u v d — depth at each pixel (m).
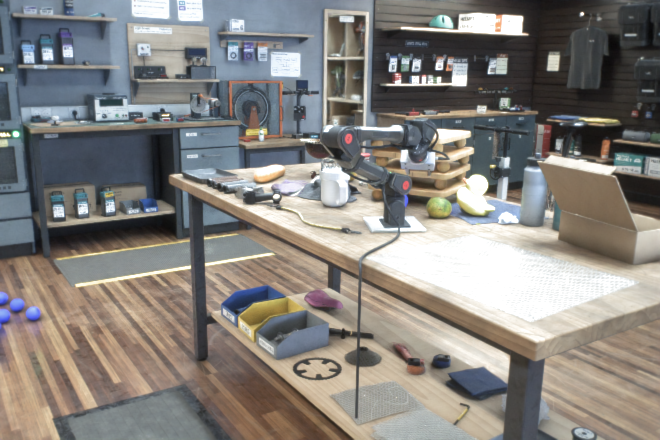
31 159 4.762
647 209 6.210
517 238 1.830
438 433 1.975
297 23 5.700
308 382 2.278
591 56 6.599
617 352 3.087
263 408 2.543
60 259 4.389
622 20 6.254
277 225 1.955
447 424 2.025
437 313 1.368
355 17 5.992
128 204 4.905
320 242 1.761
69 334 3.202
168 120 4.729
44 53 4.523
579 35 6.690
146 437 2.327
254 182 2.626
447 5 6.545
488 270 1.541
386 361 2.448
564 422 2.045
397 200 1.892
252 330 2.593
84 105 4.882
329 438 2.346
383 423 2.025
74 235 5.006
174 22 5.114
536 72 7.426
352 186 2.417
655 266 1.590
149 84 5.091
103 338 3.162
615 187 1.524
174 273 4.144
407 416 2.067
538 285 1.441
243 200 2.214
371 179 1.844
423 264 1.580
